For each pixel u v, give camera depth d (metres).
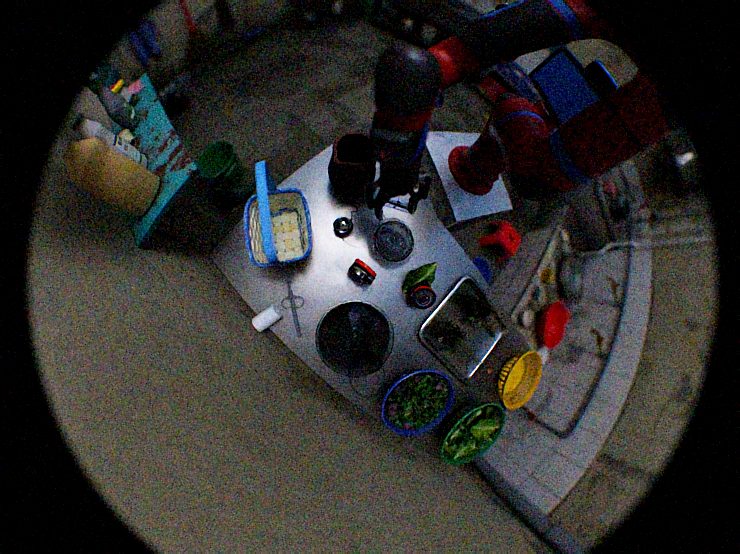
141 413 0.087
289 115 1.252
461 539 0.189
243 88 1.153
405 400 0.513
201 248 0.515
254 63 1.154
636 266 0.731
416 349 0.609
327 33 1.296
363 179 0.467
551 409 0.846
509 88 1.459
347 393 0.568
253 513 0.099
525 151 0.284
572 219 1.312
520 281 1.264
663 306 0.370
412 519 0.228
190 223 0.538
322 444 0.319
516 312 1.101
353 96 1.349
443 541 0.175
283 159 1.251
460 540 0.185
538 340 1.153
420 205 0.618
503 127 0.316
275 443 0.234
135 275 0.190
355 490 0.246
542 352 1.159
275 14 0.859
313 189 0.558
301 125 1.272
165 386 0.144
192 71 0.890
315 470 0.239
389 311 0.595
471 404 0.612
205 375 0.226
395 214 0.602
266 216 0.320
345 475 0.273
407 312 0.605
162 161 0.225
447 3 0.795
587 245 1.341
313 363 0.552
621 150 0.095
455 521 0.263
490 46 0.142
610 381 0.577
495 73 1.437
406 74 0.170
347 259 0.574
